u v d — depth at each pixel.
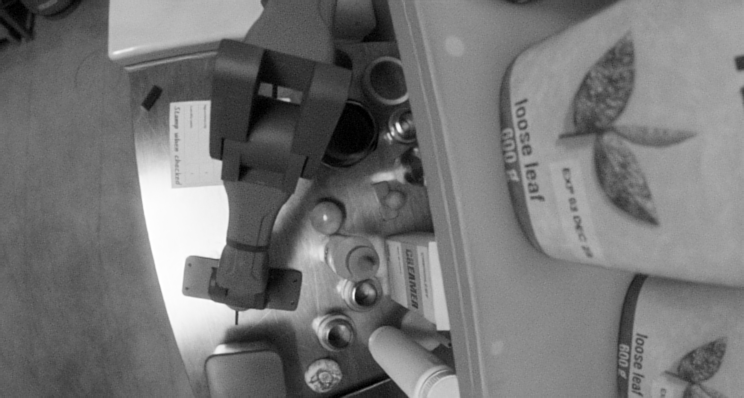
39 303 1.084
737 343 0.159
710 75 0.095
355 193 0.655
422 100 0.206
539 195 0.195
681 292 0.215
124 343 1.212
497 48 0.221
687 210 0.114
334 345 0.607
